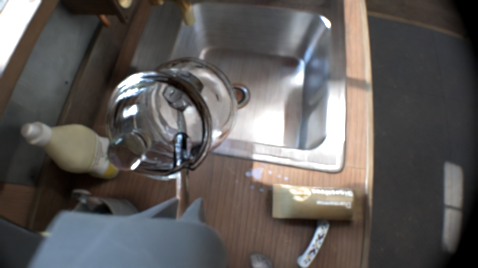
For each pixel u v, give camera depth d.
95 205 0.341
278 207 0.406
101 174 0.423
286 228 0.418
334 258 0.395
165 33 0.570
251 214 0.431
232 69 0.721
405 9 1.614
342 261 0.392
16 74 0.253
